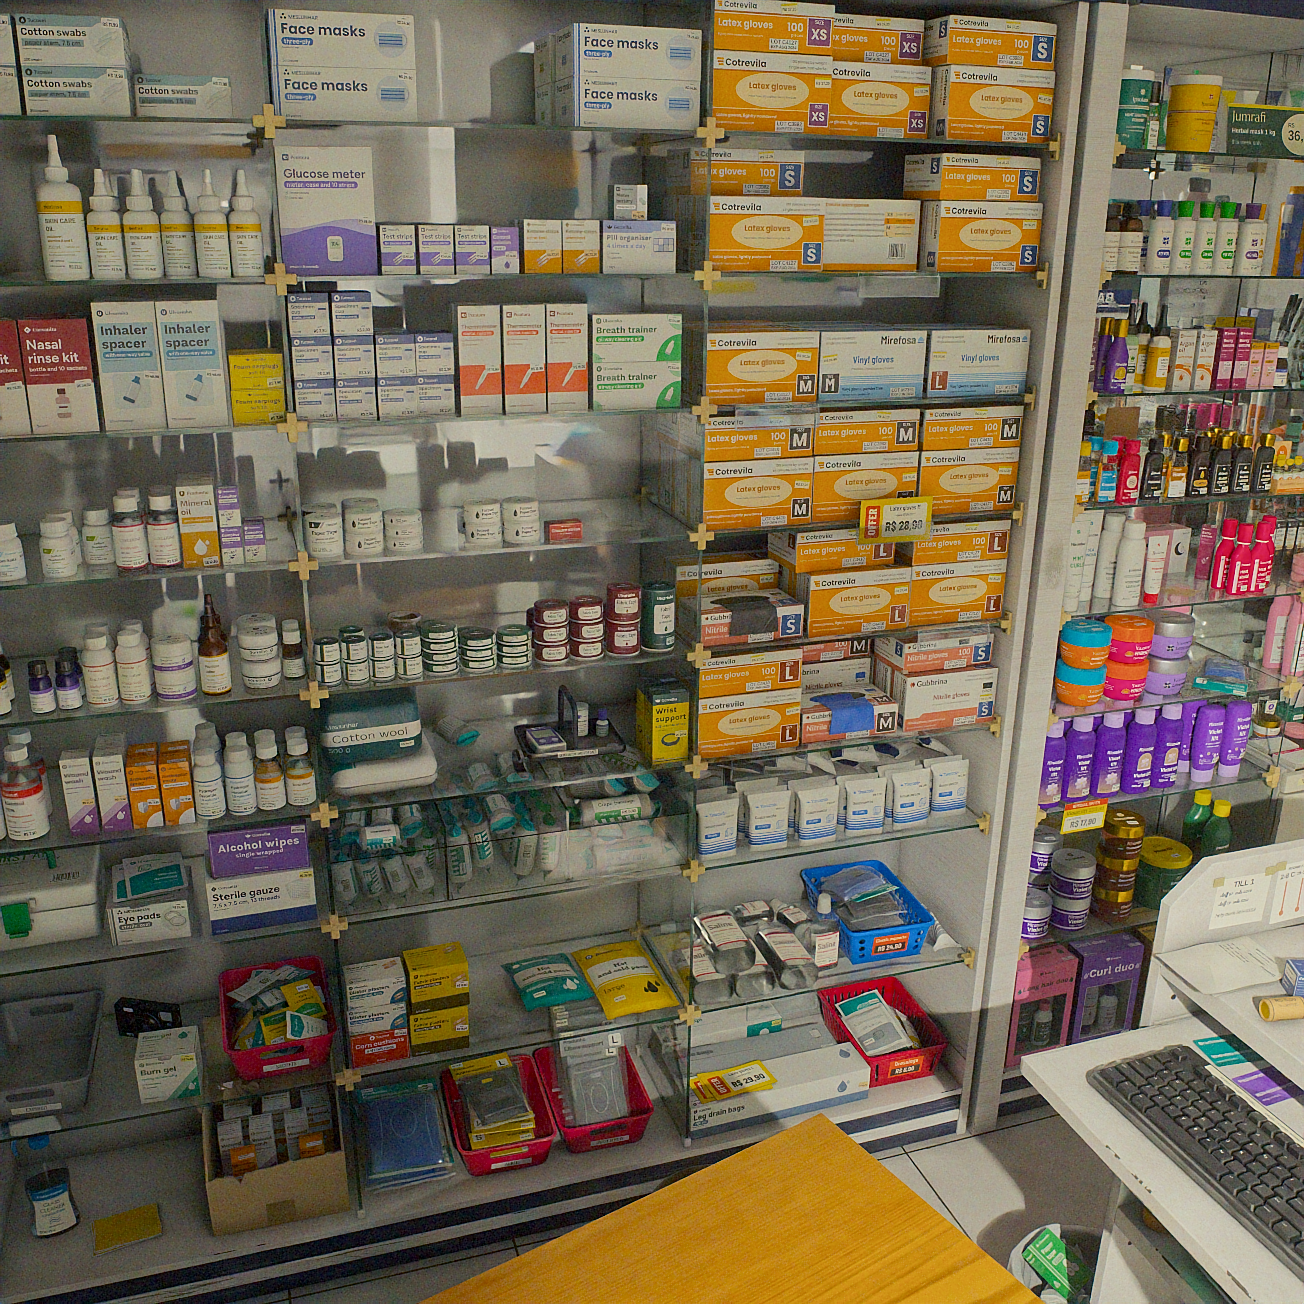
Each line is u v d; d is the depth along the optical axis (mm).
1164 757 2515
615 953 2459
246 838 1964
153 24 1813
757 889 2653
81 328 1654
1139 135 2058
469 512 1920
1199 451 2302
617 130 1837
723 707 2144
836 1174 1418
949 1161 2541
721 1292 1259
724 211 1876
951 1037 2601
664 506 2312
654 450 2271
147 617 2081
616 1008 2304
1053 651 2275
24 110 1589
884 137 1967
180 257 1714
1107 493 2257
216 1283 2153
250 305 1979
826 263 2008
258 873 1988
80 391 1677
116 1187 2276
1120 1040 1547
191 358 1707
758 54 1816
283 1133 2326
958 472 2147
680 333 1916
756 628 2115
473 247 1784
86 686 1816
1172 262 2163
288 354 1809
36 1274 2080
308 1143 2245
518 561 2256
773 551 2198
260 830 1967
